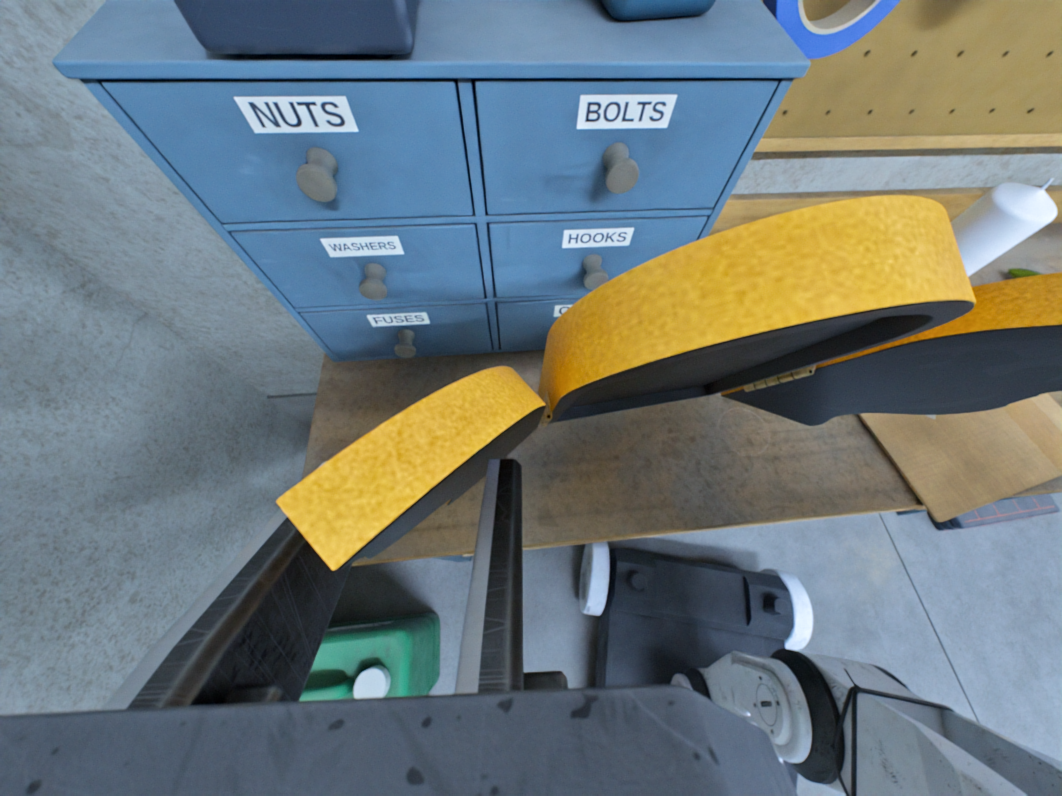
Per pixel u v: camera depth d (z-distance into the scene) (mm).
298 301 344
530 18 219
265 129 216
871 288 60
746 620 924
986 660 1076
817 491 401
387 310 368
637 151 249
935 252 63
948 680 1051
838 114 415
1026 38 367
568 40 209
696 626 933
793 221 62
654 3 213
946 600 1141
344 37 178
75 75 184
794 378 149
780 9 285
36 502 458
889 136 444
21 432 449
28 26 309
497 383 80
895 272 60
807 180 514
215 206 255
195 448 692
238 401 810
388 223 281
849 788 420
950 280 64
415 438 61
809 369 140
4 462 432
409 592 1089
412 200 265
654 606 920
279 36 175
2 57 324
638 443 416
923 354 109
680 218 303
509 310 386
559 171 256
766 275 62
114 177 422
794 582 981
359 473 56
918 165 510
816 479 406
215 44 176
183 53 187
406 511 57
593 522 377
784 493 398
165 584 615
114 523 544
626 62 202
